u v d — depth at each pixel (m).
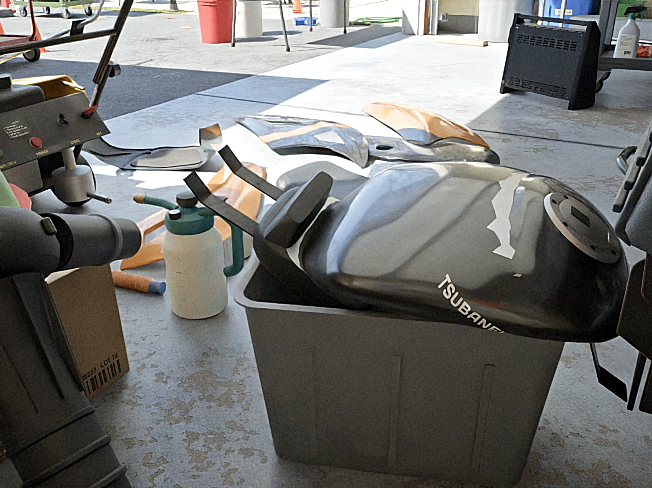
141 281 1.459
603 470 0.964
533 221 0.786
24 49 1.333
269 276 0.983
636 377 0.691
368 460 0.952
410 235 0.795
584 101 2.947
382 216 0.854
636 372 0.689
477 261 0.740
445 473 0.937
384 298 0.745
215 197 0.949
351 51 4.584
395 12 6.936
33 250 0.799
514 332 0.708
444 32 5.432
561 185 0.909
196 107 3.113
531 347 0.790
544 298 0.708
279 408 0.928
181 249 1.291
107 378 1.159
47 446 0.762
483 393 0.829
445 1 5.386
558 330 0.700
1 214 0.780
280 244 0.892
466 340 0.803
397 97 3.239
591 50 2.846
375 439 0.926
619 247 0.815
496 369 0.818
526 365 0.806
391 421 0.886
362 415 0.905
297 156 2.384
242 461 0.992
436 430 0.895
